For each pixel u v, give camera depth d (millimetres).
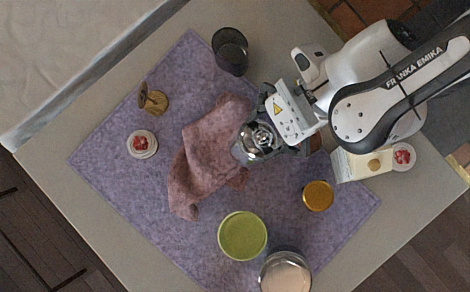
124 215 1061
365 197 1062
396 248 1064
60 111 1166
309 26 1073
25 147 1068
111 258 1063
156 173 1063
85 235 1064
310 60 759
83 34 1072
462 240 1812
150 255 1063
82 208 1065
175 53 1068
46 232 1812
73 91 1126
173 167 1036
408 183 1067
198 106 1066
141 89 950
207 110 1066
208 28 1073
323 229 1061
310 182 962
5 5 1074
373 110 614
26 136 1120
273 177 1063
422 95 582
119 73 1071
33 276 1810
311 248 1060
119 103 1070
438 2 1151
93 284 1809
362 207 1062
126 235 1064
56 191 1066
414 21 1816
